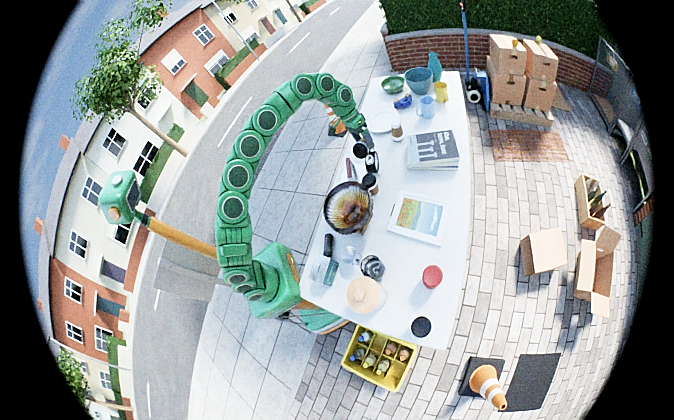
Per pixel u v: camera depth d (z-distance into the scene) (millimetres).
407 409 810
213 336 1817
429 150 743
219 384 1447
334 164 2121
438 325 514
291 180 2341
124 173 357
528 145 1153
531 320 685
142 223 438
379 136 1002
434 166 751
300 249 1824
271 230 2119
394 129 864
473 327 906
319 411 1017
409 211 738
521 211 1030
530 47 744
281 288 755
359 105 2426
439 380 836
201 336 1906
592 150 647
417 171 808
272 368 1357
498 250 1033
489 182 1258
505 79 1098
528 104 1120
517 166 1162
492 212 1160
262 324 1621
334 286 751
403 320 577
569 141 872
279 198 2295
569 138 876
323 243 867
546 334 557
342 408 979
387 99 1115
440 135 748
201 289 1002
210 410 1278
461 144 756
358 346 1168
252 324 1668
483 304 940
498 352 726
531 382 442
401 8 1656
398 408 839
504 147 1271
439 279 498
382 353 1019
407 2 1553
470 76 1795
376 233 774
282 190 2339
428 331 445
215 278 1071
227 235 478
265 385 1286
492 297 926
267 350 1466
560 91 1021
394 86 1139
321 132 2513
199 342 1878
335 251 821
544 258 700
